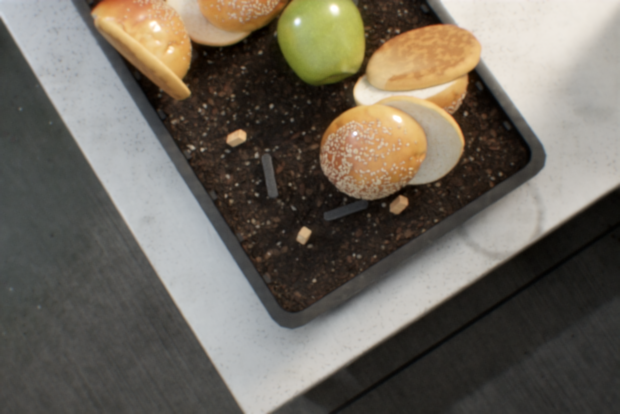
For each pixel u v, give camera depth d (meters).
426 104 0.896
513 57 1.047
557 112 1.037
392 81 0.934
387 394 1.874
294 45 0.936
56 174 1.952
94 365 1.887
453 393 1.873
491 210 1.019
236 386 0.991
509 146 0.981
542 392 1.872
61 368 1.886
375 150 0.892
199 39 0.980
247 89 0.994
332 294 0.946
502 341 1.889
